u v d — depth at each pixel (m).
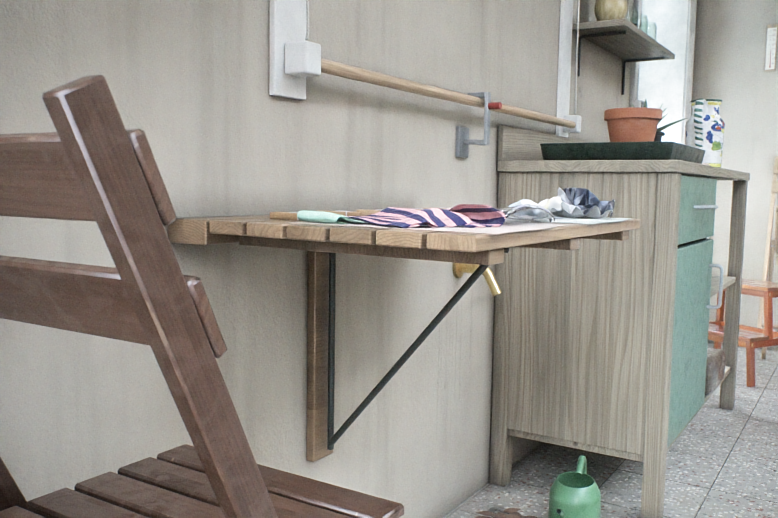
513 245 0.883
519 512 1.853
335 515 0.779
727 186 3.882
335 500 0.816
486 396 1.989
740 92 3.819
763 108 3.769
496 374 1.995
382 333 1.535
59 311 0.577
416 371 1.664
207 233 1.009
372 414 1.523
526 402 1.958
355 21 1.388
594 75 2.574
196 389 0.487
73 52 0.907
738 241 2.703
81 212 0.495
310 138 1.299
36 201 0.515
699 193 1.977
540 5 2.130
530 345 1.941
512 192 1.935
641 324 1.787
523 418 1.965
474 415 1.934
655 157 1.787
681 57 3.769
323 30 1.310
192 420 0.494
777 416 2.688
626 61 2.837
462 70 1.757
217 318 1.139
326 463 1.400
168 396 1.067
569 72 2.330
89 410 0.958
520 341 1.955
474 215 1.017
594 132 2.614
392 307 1.562
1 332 0.854
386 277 1.535
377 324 1.517
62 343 0.920
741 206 2.689
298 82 1.244
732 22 3.816
